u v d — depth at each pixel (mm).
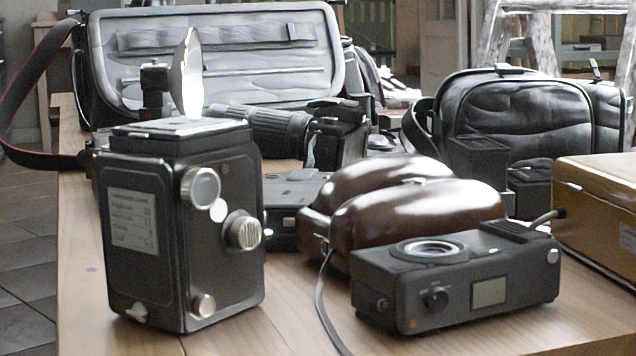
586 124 1074
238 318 674
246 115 1203
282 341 624
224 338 633
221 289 656
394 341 618
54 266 2418
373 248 672
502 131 1072
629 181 704
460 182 780
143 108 882
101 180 652
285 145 1185
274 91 1395
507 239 687
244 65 1405
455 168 992
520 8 2020
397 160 794
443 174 809
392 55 8937
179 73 846
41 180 3725
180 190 605
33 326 1939
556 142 1078
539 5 1977
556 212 811
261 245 691
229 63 1399
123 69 1342
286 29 1437
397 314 612
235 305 673
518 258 644
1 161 4267
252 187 673
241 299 676
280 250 855
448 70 6083
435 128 1173
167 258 619
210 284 646
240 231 644
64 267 820
